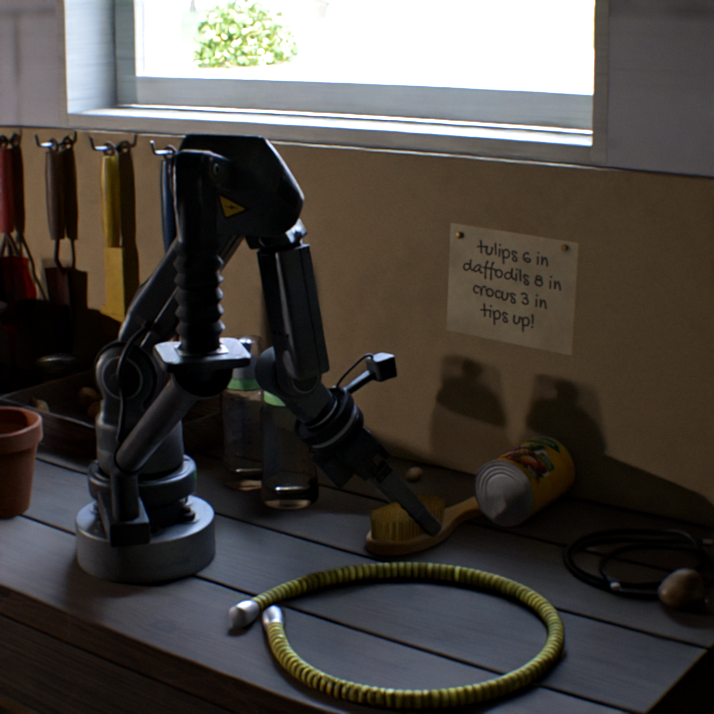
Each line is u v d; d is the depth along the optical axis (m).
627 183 1.459
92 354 2.039
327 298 1.744
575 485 1.578
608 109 1.475
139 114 1.932
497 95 1.670
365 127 1.690
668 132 1.438
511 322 1.585
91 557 1.374
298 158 1.725
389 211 1.658
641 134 1.458
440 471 1.683
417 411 1.695
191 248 0.944
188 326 0.961
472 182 1.578
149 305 1.323
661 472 1.506
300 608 1.310
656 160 1.454
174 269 1.307
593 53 1.471
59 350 2.084
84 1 1.984
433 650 1.221
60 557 1.427
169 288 1.313
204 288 0.953
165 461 1.371
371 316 1.707
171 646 1.230
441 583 1.363
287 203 0.982
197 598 1.331
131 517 1.291
